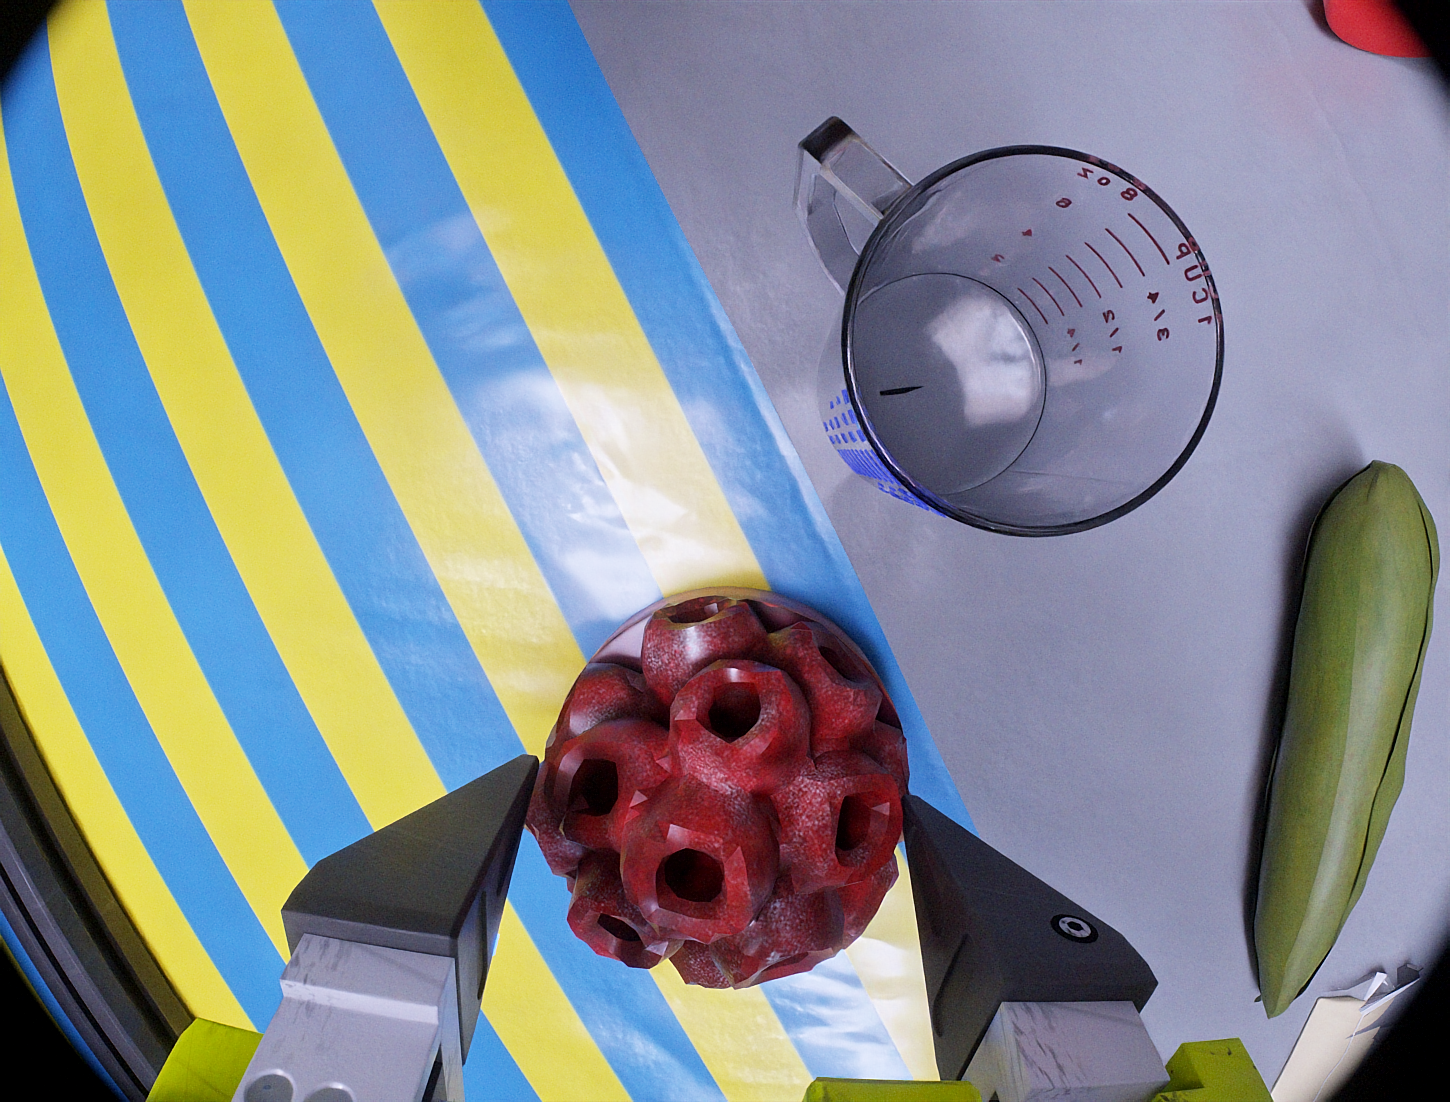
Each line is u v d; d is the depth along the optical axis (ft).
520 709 0.708
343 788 0.722
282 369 0.694
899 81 0.651
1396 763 0.559
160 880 0.740
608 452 0.687
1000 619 0.674
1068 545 0.668
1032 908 0.399
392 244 0.682
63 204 0.692
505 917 0.724
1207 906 0.693
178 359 0.698
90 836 0.741
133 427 0.705
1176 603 0.670
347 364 0.691
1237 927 0.693
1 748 0.696
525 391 0.687
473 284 0.681
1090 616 0.673
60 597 0.722
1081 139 0.647
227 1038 0.304
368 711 0.714
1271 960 0.628
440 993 0.306
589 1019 0.729
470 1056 0.739
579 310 0.679
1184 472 0.659
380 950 0.320
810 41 0.651
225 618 0.714
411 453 0.695
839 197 0.661
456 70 0.668
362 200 0.680
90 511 0.713
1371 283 0.640
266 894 0.735
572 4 0.657
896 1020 0.716
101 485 0.711
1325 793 0.578
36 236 0.696
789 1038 0.722
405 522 0.700
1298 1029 0.699
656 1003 0.725
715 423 0.682
